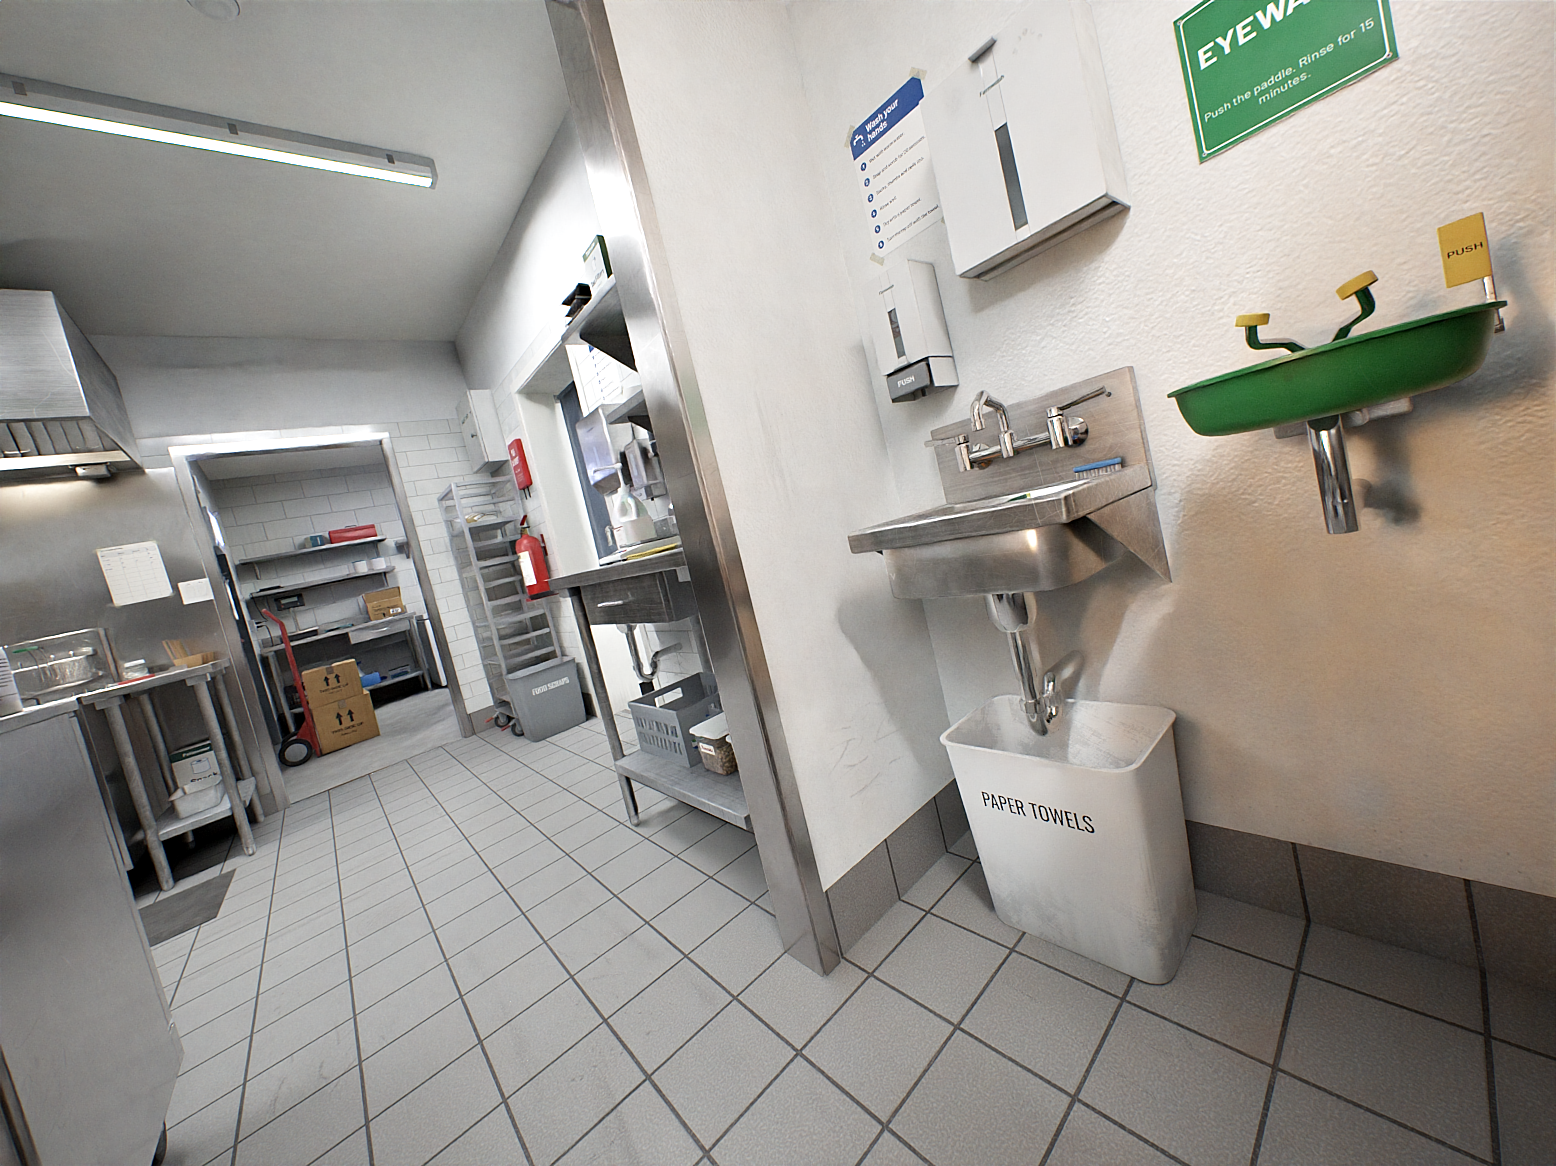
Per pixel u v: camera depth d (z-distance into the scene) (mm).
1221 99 876
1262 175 864
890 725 1379
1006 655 1361
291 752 4242
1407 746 882
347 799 3145
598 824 2097
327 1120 1115
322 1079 1220
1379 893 945
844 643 1310
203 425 3209
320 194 2406
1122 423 1047
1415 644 852
